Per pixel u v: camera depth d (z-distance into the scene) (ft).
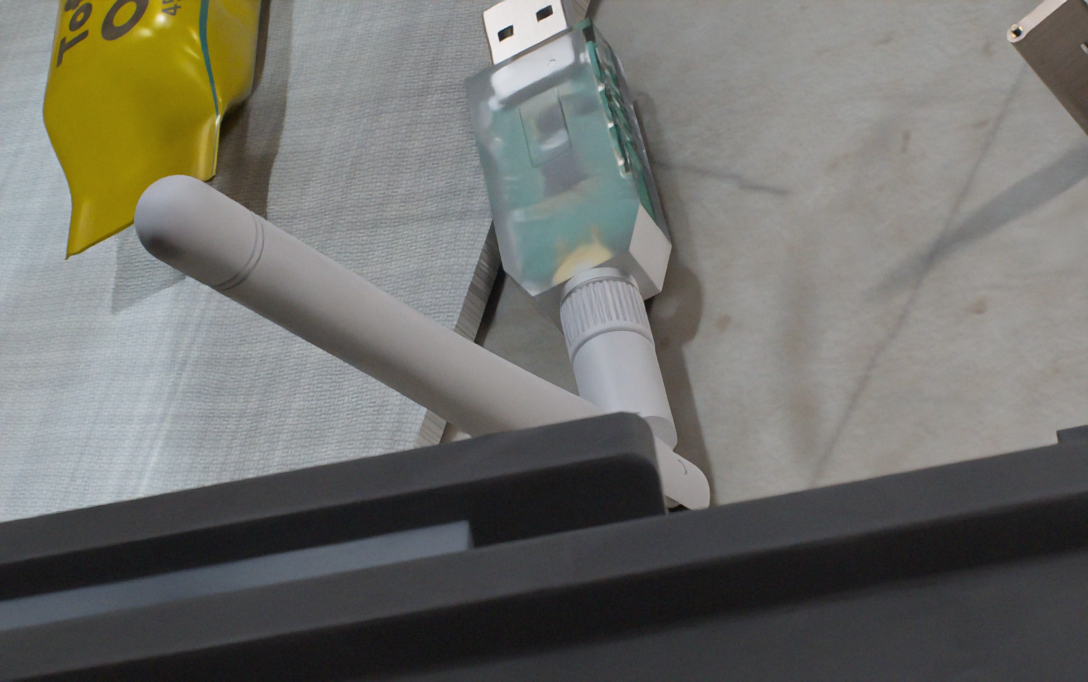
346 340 0.804
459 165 1.144
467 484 0.519
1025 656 0.435
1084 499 0.463
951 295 0.950
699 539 0.474
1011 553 0.466
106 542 0.524
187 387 1.184
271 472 1.116
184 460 1.158
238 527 0.522
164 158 1.231
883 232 0.987
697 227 1.052
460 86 1.173
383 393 1.096
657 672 0.455
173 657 0.470
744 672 0.449
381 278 1.137
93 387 1.231
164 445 1.173
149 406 1.195
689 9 1.125
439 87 1.182
